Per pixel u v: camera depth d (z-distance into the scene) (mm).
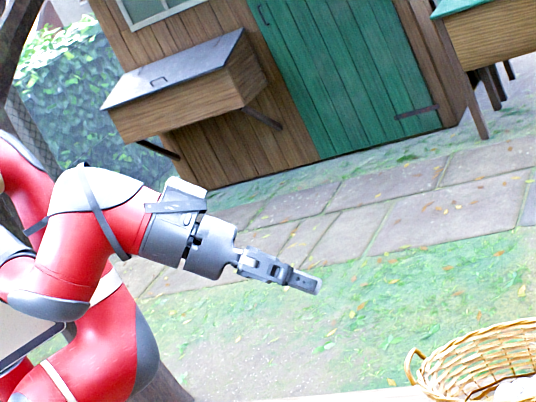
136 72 5419
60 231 999
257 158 5459
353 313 3416
